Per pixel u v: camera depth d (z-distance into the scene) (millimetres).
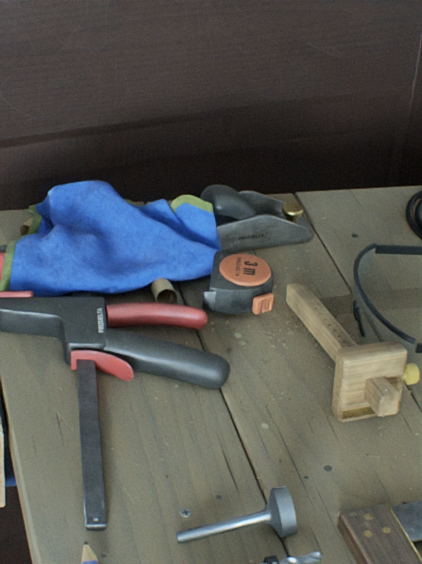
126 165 1453
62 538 878
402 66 1561
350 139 1586
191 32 1398
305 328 1119
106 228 1182
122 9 1344
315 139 1561
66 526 888
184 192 1511
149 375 1044
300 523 914
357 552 880
